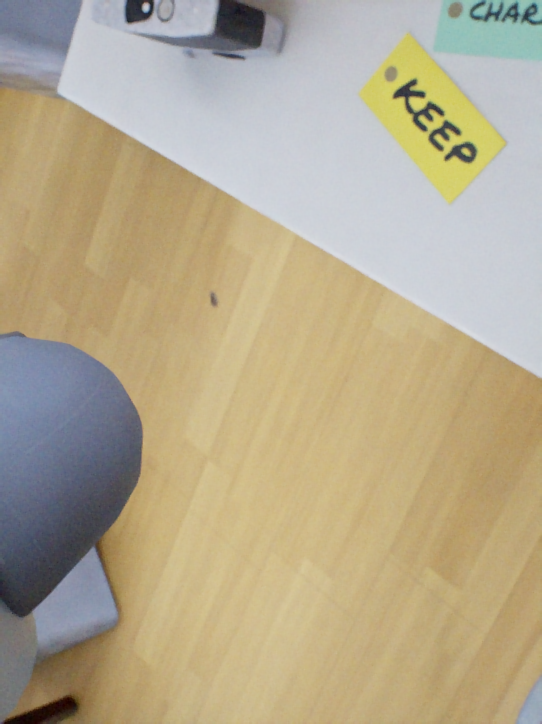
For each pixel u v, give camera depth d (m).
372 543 1.559
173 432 1.820
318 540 1.624
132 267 1.870
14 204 2.082
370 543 1.561
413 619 1.518
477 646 1.452
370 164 0.664
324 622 1.623
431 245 0.638
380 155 0.659
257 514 1.703
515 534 1.408
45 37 1.238
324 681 1.628
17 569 0.099
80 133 1.945
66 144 1.972
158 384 1.839
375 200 0.662
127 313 1.883
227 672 1.761
